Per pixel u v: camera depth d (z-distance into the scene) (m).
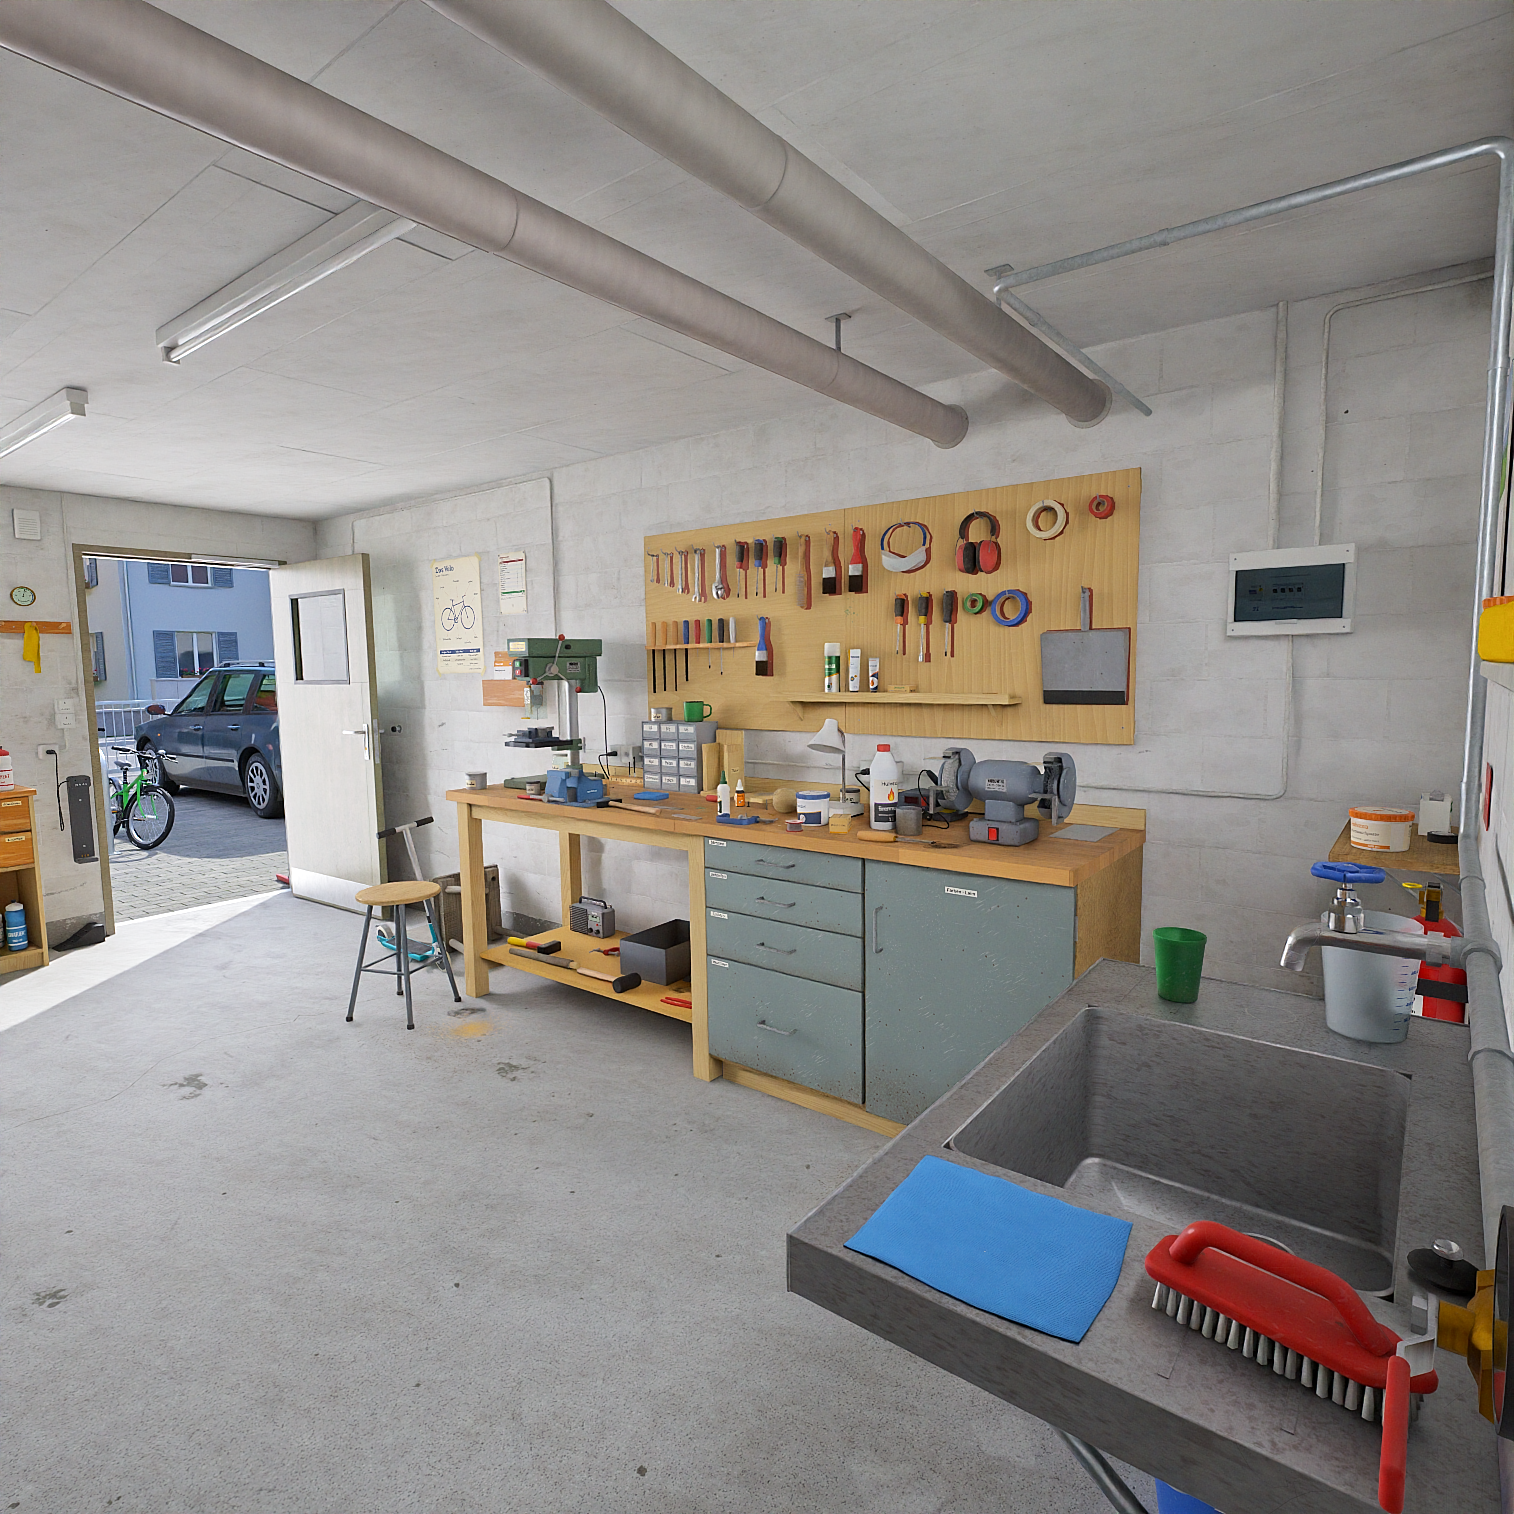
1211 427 2.446
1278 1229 1.137
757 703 3.459
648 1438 1.592
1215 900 2.544
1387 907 2.297
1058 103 1.475
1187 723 2.549
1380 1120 1.083
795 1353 1.784
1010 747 2.877
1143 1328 0.662
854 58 1.360
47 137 1.529
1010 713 2.840
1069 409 2.502
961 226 1.885
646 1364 1.761
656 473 3.711
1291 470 2.342
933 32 1.304
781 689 3.383
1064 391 2.376
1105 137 1.572
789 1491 1.486
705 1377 1.727
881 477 3.076
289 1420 1.641
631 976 3.282
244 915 5.073
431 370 2.741
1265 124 1.541
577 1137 2.618
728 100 1.238
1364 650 2.279
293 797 5.352
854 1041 2.577
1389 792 2.272
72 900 4.590
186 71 1.106
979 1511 1.446
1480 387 2.096
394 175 1.330
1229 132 1.563
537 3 0.984
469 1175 2.429
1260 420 2.374
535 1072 3.045
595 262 1.640
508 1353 1.795
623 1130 2.654
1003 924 2.265
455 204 1.413
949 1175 0.858
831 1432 1.599
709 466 3.535
